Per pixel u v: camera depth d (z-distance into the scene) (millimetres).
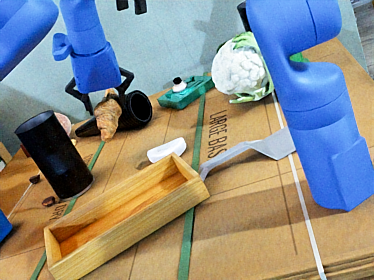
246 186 780
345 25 1405
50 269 720
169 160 900
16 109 1635
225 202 765
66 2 824
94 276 739
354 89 922
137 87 1559
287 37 516
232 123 1027
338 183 601
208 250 674
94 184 1056
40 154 977
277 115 966
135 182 886
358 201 622
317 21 506
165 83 1544
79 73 927
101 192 1002
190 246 698
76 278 742
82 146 1326
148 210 755
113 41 1483
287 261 588
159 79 1538
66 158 1000
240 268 613
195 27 1441
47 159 983
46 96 1600
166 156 901
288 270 574
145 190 899
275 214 681
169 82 1541
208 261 653
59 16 1454
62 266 726
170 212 773
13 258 909
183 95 1258
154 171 894
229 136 976
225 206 755
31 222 1020
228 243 669
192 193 778
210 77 1295
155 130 1191
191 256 679
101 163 1150
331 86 548
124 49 1494
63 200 1042
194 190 778
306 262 573
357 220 599
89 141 1339
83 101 987
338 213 626
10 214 1110
